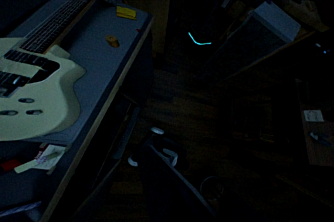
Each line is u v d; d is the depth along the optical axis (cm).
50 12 28.6
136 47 33.9
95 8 32.7
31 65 20.5
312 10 67.0
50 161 20.9
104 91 27.3
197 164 106.1
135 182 87.7
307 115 54.7
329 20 67.1
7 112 16.8
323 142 49.4
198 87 132.8
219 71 102.3
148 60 59.5
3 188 18.4
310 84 57.8
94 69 27.7
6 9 26.1
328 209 138.0
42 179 20.0
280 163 136.5
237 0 159.5
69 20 24.1
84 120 24.1
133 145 94.7
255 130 97.6
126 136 87.3
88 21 31.0
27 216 18.3
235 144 125.2
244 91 154.2
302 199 130.7
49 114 19.2
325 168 118.2
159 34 94.0
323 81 53.3
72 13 24.7
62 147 22.0
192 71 137.1
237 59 80.5
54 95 20.2
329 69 141.0
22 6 27.4
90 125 24.5
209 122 123.4
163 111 111.3
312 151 49.5
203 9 100.9
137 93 60.6
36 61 20.3
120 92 38.6
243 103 121.7
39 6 28.5
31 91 19.4
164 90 118.3
